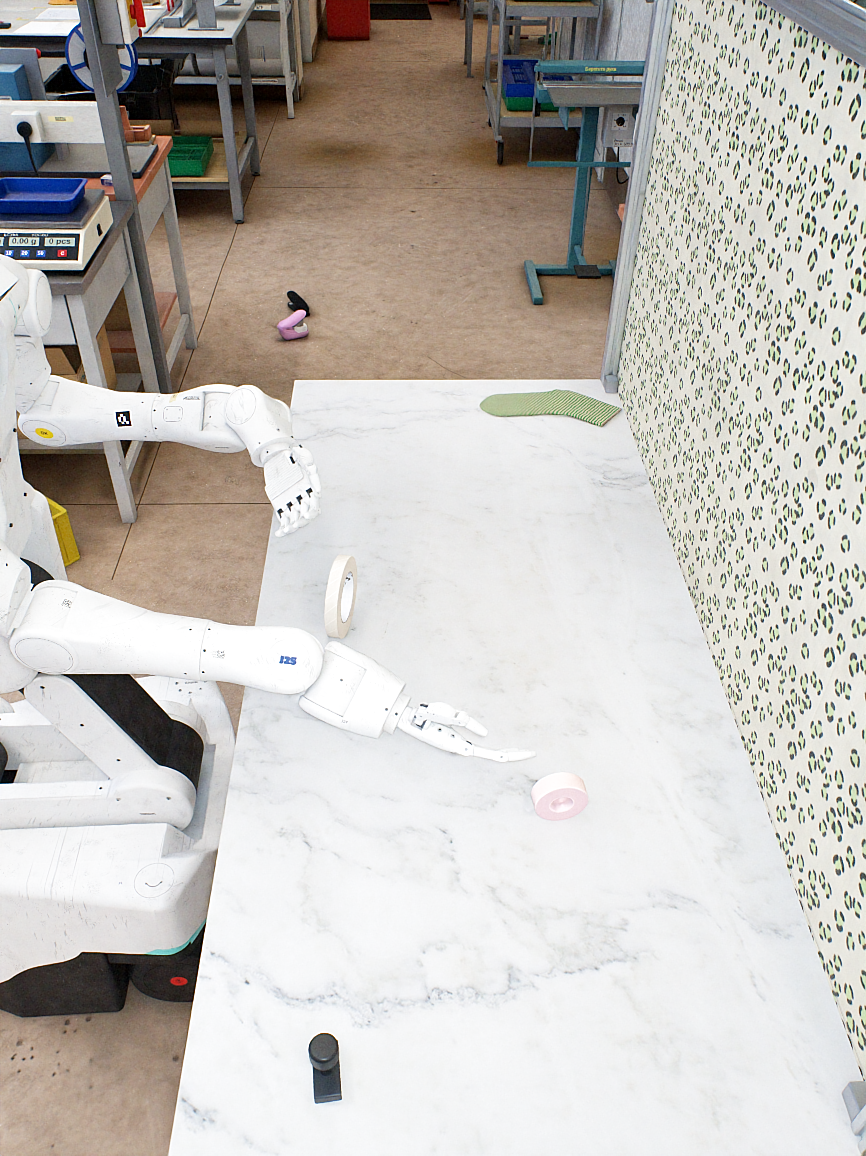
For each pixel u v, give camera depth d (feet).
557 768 4.243
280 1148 3.063
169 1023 5.838
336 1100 3.154
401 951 3.577
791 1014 3.419
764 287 4.058
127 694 5.324
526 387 6.854
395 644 4.827
